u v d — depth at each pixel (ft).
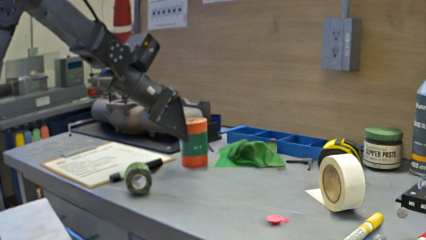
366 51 3.168
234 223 2.133
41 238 1.899
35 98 7.093
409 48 3.008
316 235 2.072
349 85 3.333
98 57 2.128
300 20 3.326
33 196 3.494
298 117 3.652
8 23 1.461
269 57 3.584
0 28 1.459
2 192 7.753
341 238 2.060
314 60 3.397
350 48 3.039
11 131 6.462
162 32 4.096
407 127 3.232
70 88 7.814
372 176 2.907
